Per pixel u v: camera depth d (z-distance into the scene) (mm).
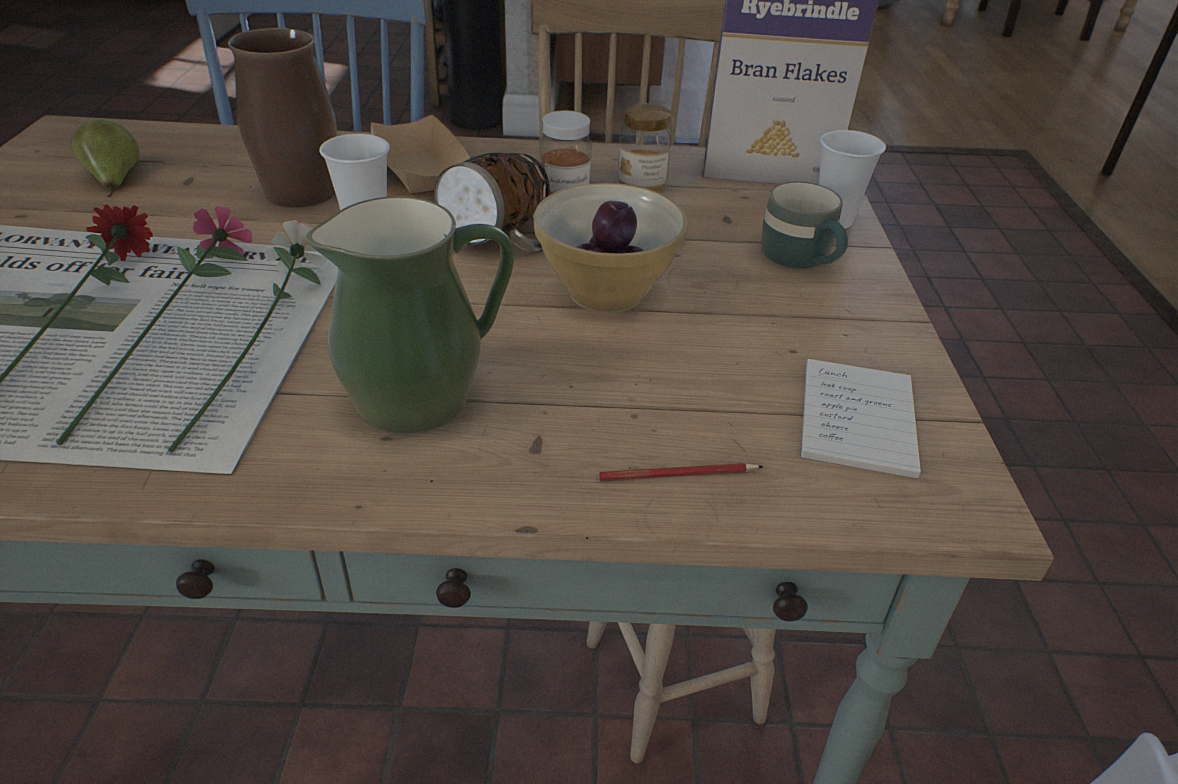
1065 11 4827
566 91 3619
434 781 1302
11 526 712
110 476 744
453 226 725
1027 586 1638
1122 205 2938
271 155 1078
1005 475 785
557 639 1504
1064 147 3318
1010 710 1433
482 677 1441
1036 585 1641
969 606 1595
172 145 1274
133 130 1310
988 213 2862
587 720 1388
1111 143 3362
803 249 1036
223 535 715
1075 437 1983
